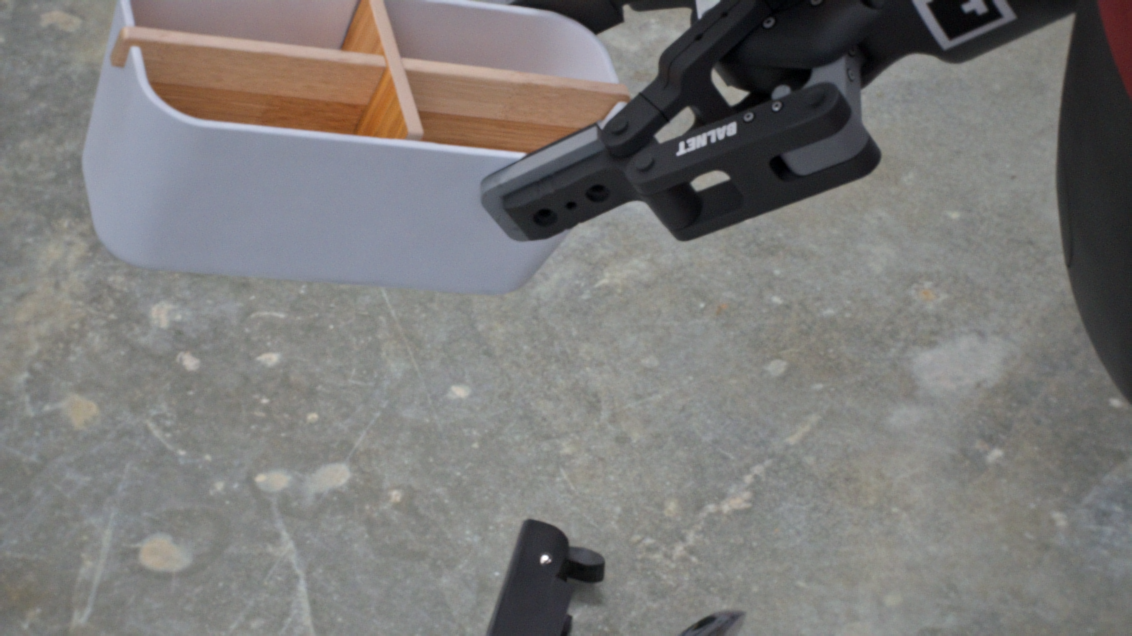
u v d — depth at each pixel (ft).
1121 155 1.599
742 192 2.208
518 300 3.305
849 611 2.965
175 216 2.280
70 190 3.422
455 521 3.040
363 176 2.290
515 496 3.071
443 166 2.302
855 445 3.148
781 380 3.221
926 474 3.118
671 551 3.019
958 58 2.259
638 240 3.391
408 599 2.955
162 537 3.006
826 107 2.142
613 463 3.114
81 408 3.146
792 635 2.937
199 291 3.296
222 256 2.344
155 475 3.074
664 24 3.713
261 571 2.976
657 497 3.078
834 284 3.346
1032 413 3.196
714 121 2.280
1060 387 3.229
